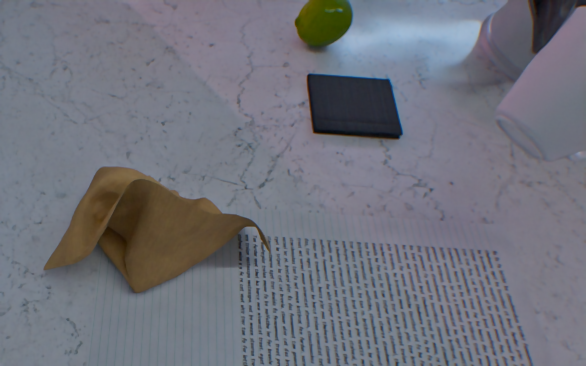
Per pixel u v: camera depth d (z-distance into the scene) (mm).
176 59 556
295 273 425
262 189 469
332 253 435
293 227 448
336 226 449
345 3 523
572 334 401
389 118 503
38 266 426
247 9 601
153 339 395
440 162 487
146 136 500
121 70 546
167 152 490
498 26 558
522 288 420
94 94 528
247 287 418
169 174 477
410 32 583
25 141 495
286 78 543
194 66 551
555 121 312
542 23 328
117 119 511
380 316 407
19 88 531
